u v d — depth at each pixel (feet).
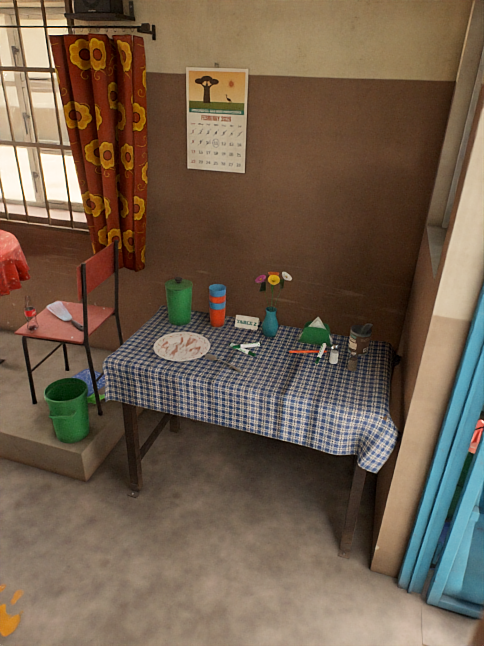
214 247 8.418
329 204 7.484
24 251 9.768
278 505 7.467
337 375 6.275
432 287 5.063
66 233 9.254
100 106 7.098
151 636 5.692
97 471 7.995
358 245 7.627
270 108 7.131
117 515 7.219
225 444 8.657
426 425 5.267
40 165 8.554
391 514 5.976
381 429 5.515
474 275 4.419
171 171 8.042
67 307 8.681
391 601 6.149
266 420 6.045
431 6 6.023
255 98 7.134
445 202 6.723
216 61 7.074
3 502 7.377
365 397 5.860
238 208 7.968
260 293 8.538
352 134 6.945
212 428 9.035
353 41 6.440
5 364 9.660
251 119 7.282
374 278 7.783
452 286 4.524
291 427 5.967
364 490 7.783
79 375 9.370
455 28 6.046
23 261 8.806
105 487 7.695
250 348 6.830
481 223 4.209
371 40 6.373
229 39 6.892
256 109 7.197
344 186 7.297
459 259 4.398
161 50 7.242
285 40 6.681
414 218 7.191
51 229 9.071
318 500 7.575
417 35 6.197
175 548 6.747
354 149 7.025
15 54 8.599
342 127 6.945
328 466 8.239
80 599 6.065
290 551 6.754
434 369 4.948
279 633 5.761
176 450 8.487
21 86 8.835
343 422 5.659
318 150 7.184
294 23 6.558
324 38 6.528
